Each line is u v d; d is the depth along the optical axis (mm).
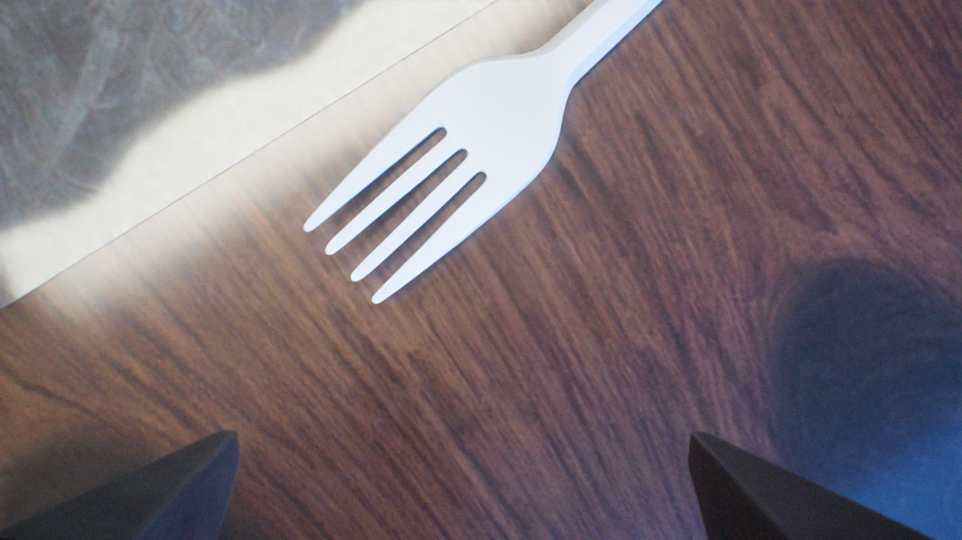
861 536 94
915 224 230
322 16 210
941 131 228
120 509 99
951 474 238
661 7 218
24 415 214
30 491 216
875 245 229
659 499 231
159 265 213
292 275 216
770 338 229
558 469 227
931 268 231
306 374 219
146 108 208
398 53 212
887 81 225
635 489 230
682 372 228
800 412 232
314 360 219
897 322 232
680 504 232
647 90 220
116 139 209
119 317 213
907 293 231
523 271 221
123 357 215
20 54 205
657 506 231
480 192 212
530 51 216
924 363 234
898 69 225
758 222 226
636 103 220
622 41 218
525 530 228
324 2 210
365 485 223
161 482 108
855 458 235
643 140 221
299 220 215
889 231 229
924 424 235
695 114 221
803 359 231
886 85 225
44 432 215
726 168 223
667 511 231
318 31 210
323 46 211
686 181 223
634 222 223
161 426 217
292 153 213
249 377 218
